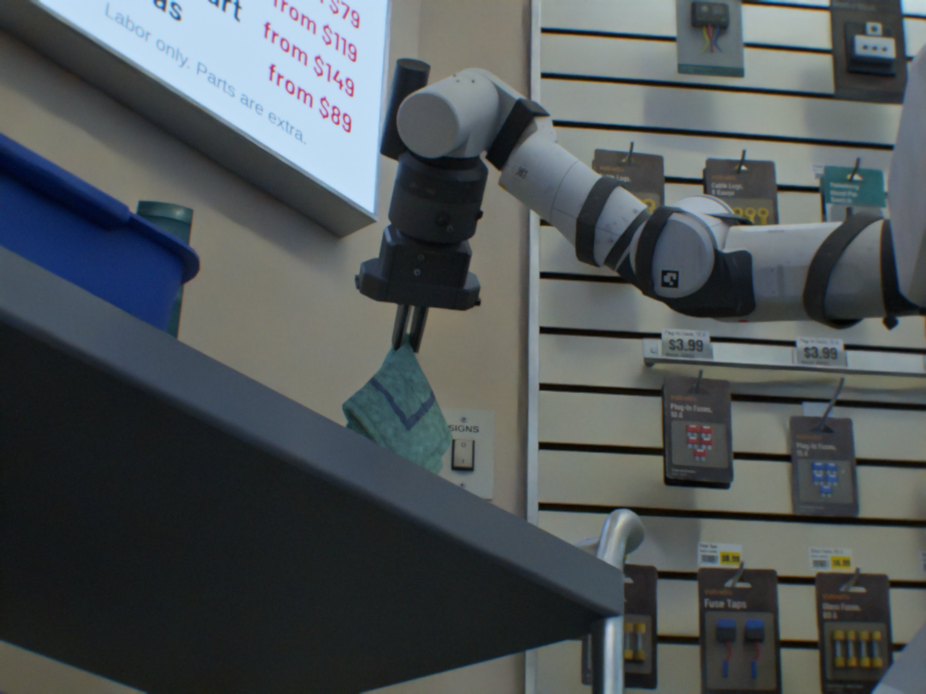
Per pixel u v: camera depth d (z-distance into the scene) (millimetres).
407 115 1668
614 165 2124
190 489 1167
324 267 2036
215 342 1858
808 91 2317
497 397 2081
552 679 1897
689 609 1948
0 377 1038
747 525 2003
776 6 2402
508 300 2147
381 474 1187
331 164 2009
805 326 2138
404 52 2298
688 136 2264
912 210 1358
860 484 2039
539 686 1892
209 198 1919
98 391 1050
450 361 2100
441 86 1669
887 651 1850
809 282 1589
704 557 1980
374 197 2051
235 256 1923
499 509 1277
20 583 1324
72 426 1091
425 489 1219
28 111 1746
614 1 2366
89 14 1772
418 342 1816
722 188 2124
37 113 1755
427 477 1225
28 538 1248
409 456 1750
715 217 1646
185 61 1867
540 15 2344
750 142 2267
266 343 1920
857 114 2304
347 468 1162
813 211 2222
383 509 1187
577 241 1669
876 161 2269
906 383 2110
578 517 1993
